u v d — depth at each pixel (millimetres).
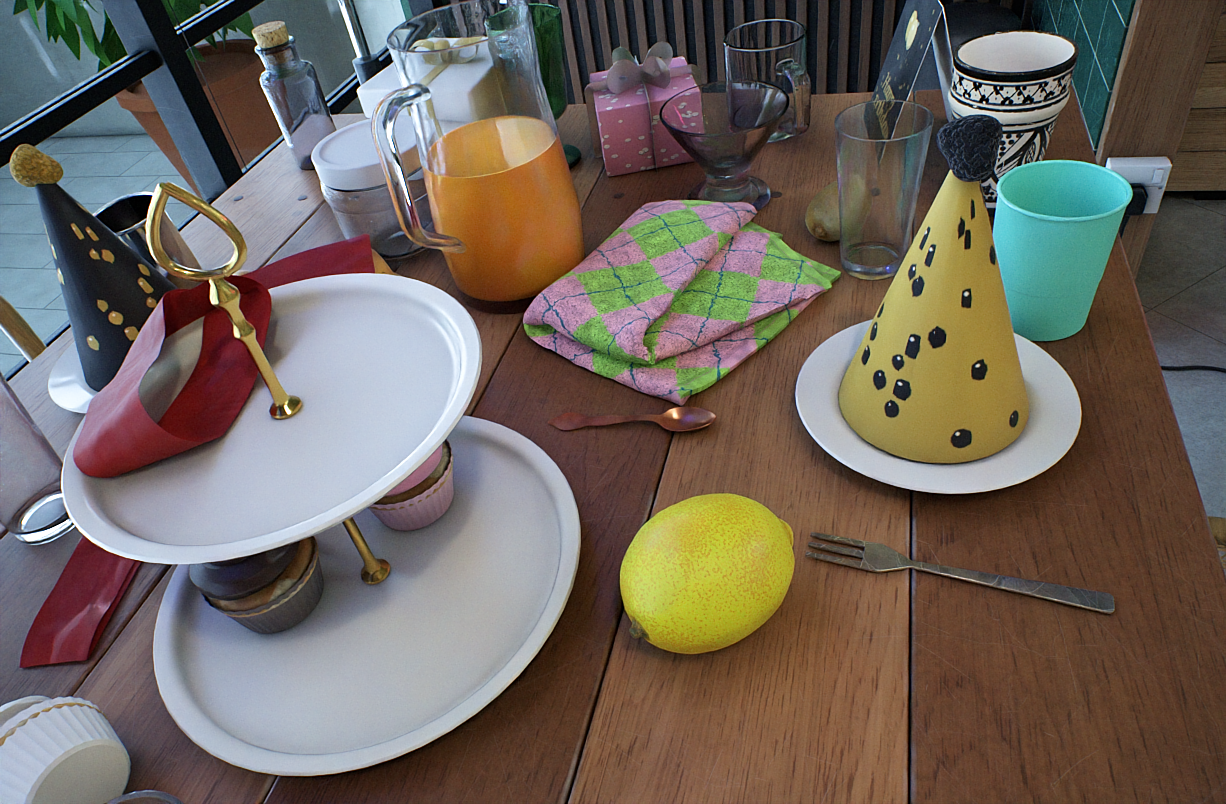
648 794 385
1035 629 415
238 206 929
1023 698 391
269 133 2634
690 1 2319
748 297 626
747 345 603
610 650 447
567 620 461
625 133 813
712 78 2448
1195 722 372
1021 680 398
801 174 787
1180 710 376
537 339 642
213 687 456
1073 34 1616
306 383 423
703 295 627
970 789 365
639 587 403
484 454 559
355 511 335
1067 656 403
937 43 746
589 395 599
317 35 2865
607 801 385
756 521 411
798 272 646
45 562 559
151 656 487
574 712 420
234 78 2433
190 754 436
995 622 422
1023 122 619
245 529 352
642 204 791
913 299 458
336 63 2919
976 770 371
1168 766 360
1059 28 1751
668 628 396
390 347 435
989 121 402
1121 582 427
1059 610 421
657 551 403
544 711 423
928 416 477
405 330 444
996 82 606
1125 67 1280
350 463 373
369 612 477
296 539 329
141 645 494
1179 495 460
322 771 396
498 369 637
